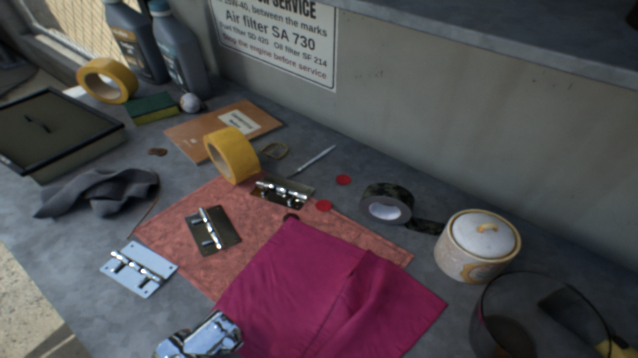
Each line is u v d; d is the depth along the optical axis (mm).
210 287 512
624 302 505
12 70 2602
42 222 599
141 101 812
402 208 553
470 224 495
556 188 532
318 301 493
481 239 476
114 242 571
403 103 615
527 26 238
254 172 627
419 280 527
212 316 405
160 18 744
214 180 669
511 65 459
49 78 2526
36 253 555
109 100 848
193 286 517
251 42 775
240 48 815
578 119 450
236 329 399
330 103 739
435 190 660
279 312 483
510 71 465
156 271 529
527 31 232
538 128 490
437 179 681
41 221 600
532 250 566
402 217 571
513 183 575
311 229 586
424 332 470
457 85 527
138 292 507
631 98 401
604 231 527
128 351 452
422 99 584
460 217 513
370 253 545
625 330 477
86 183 594
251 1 692
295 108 831
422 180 679
